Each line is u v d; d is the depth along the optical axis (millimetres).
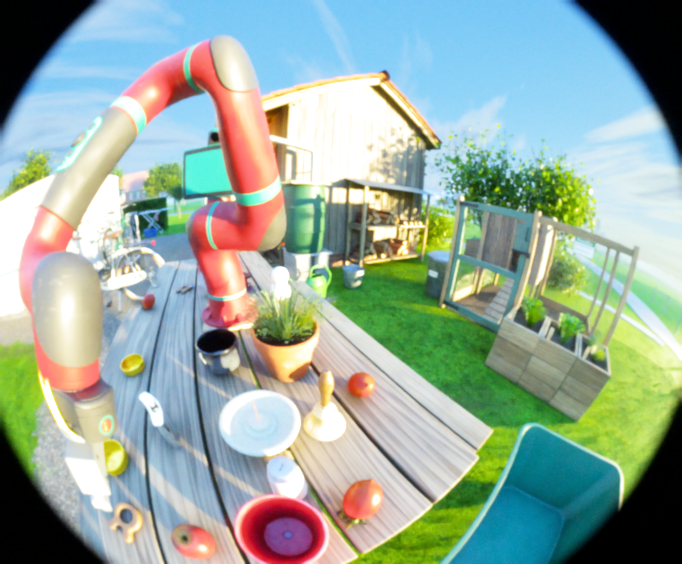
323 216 2761
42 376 63
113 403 128
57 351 79
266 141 354
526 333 1205
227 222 492
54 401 66
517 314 1514
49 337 74
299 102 2535
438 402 754
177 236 6240
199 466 255
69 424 71
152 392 379
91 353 118
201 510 176
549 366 1021
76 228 167
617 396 656
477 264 2015
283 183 2596
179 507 165
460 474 258
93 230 2319
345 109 2898
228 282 654
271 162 392
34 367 588
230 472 262
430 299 2709
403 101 3121
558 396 916
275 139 2363
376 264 3989
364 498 204
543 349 1077
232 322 675
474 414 1090
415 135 3742
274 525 182
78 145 125
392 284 3134
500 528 247
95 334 128
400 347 1809
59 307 86
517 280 1647
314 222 2674
